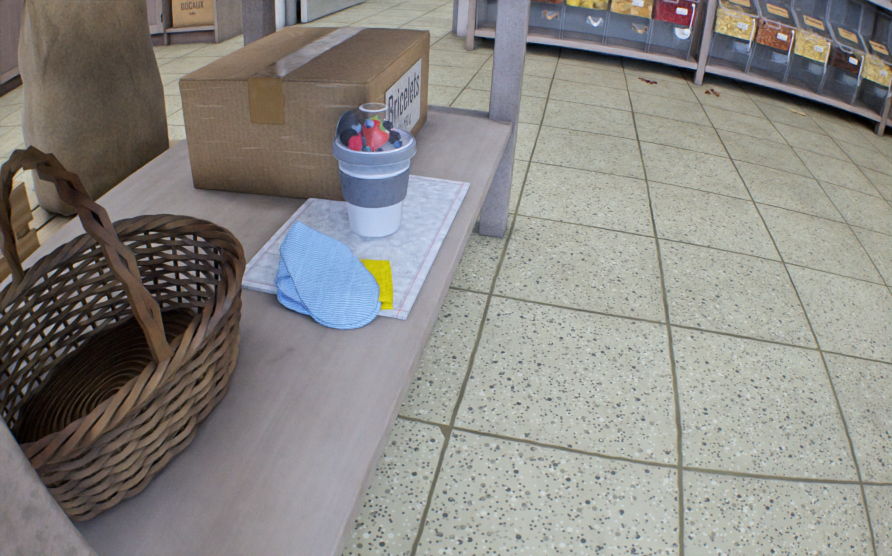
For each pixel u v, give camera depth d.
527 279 1.010
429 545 0.584
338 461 0.390
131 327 0.482
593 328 0.906
